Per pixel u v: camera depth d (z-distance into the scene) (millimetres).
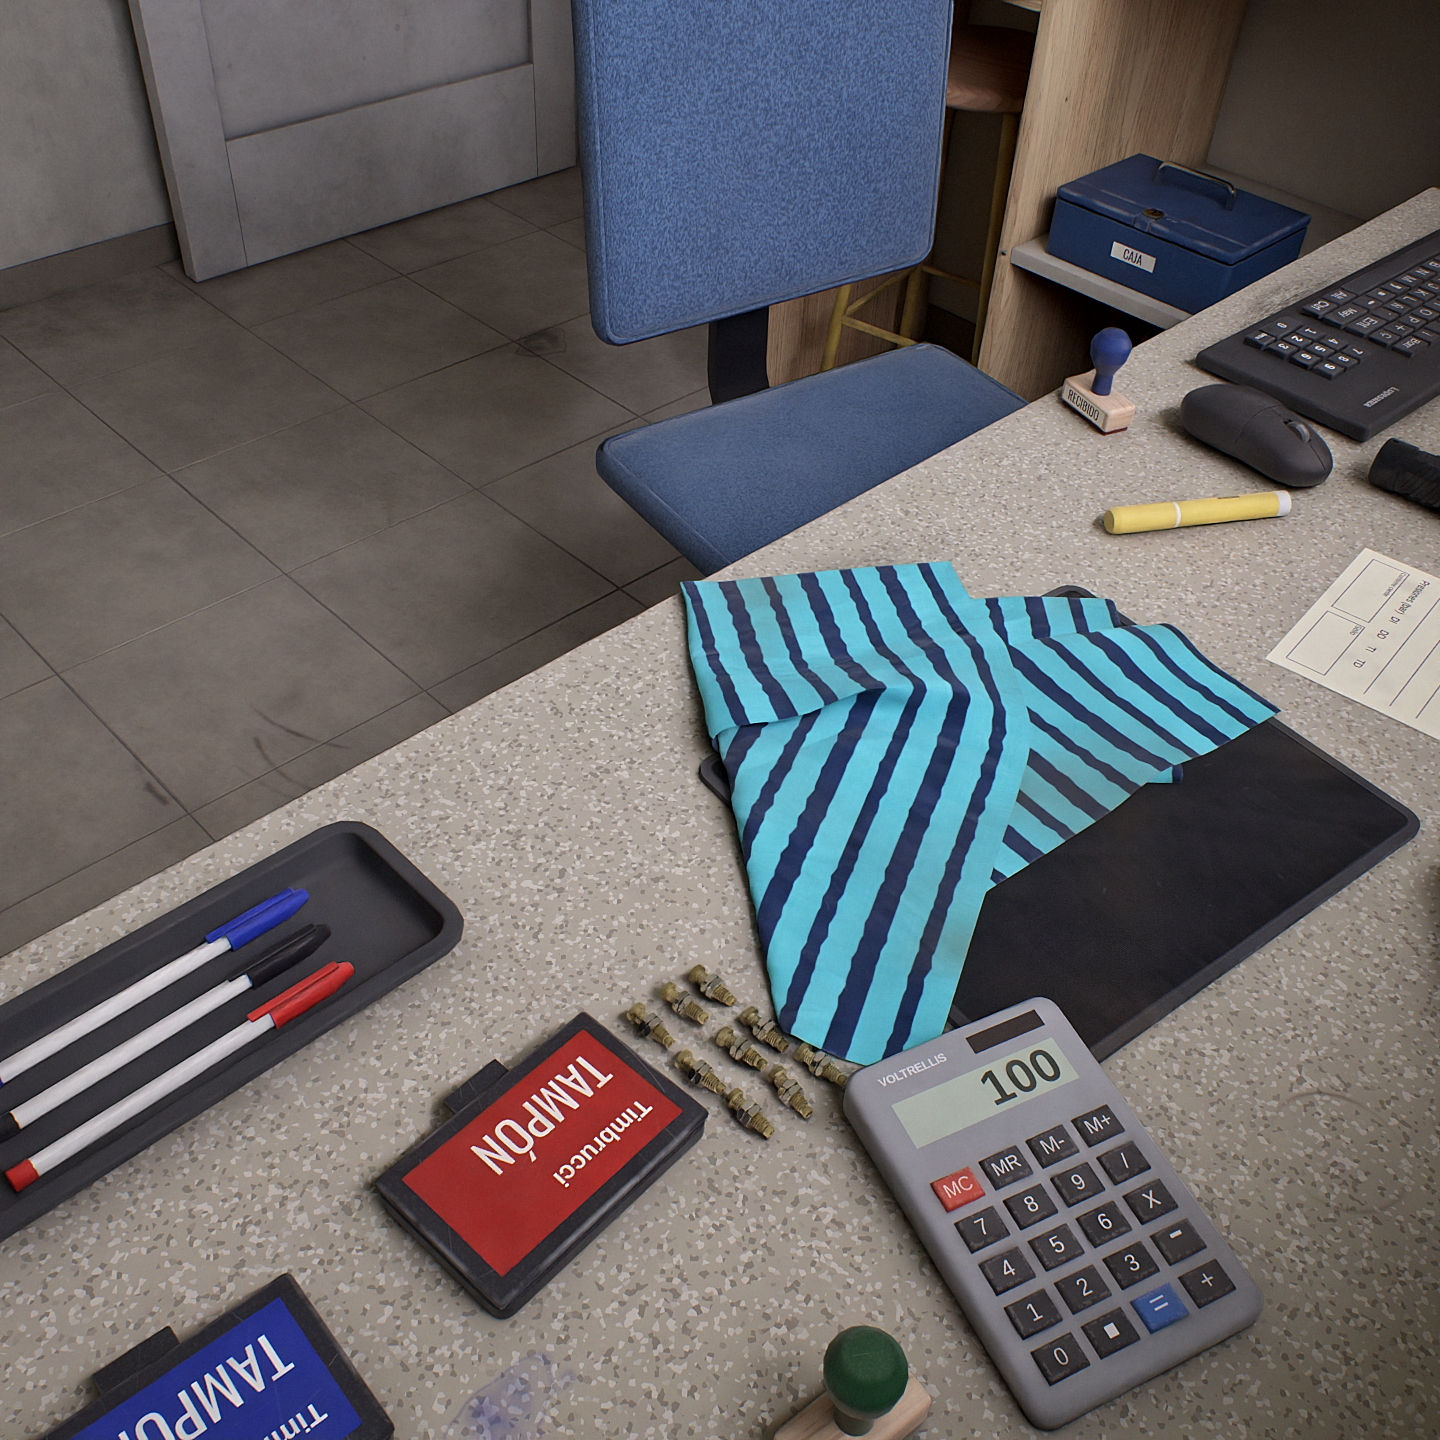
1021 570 884
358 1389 491
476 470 2282
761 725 752
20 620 1961
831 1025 626
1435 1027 644
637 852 699
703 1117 575
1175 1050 628
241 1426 480
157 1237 545
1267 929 675
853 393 1583
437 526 2165
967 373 1631
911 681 757
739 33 1344
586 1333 525
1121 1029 629
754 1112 585
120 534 2115
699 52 1332
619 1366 517
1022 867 695
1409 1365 530
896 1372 458
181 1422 480
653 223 1390
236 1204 556
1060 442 996
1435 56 1832
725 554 1374
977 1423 508
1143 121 1934
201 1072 589
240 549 2101
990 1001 637
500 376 2501
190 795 1735
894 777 730
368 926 655
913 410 1558
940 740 754
